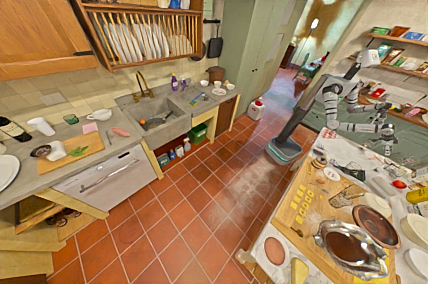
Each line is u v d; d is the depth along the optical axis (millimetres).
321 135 1433
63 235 1225
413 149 1929
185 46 1377
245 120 2873
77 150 948
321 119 2583
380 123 1265
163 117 1636
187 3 1165
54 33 687
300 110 1675
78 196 1042
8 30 597
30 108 986
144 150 1269
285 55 5417
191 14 1155
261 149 2331
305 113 1705
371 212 858
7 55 630
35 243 1013
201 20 1227
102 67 1142
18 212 990
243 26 1567
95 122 1197
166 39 1136
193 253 1296
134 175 1363
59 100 1065
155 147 1319
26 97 943
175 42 1200
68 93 1085
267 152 2235
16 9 583
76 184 976
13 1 569
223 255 1306
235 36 1693
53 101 1044
